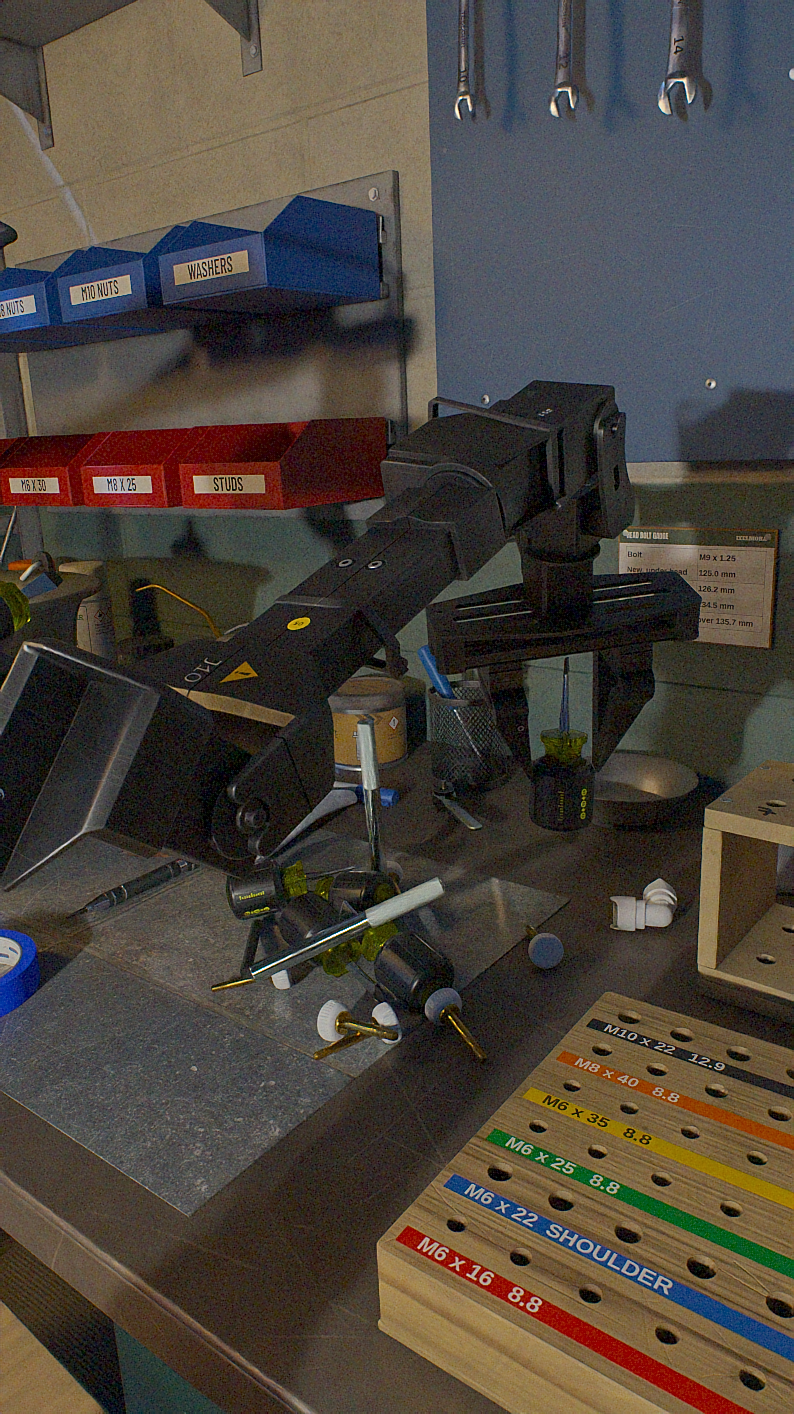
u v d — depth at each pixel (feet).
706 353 2.734
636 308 2.825
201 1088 1.796
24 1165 1.626
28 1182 1.588
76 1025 2.010
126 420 4.410
